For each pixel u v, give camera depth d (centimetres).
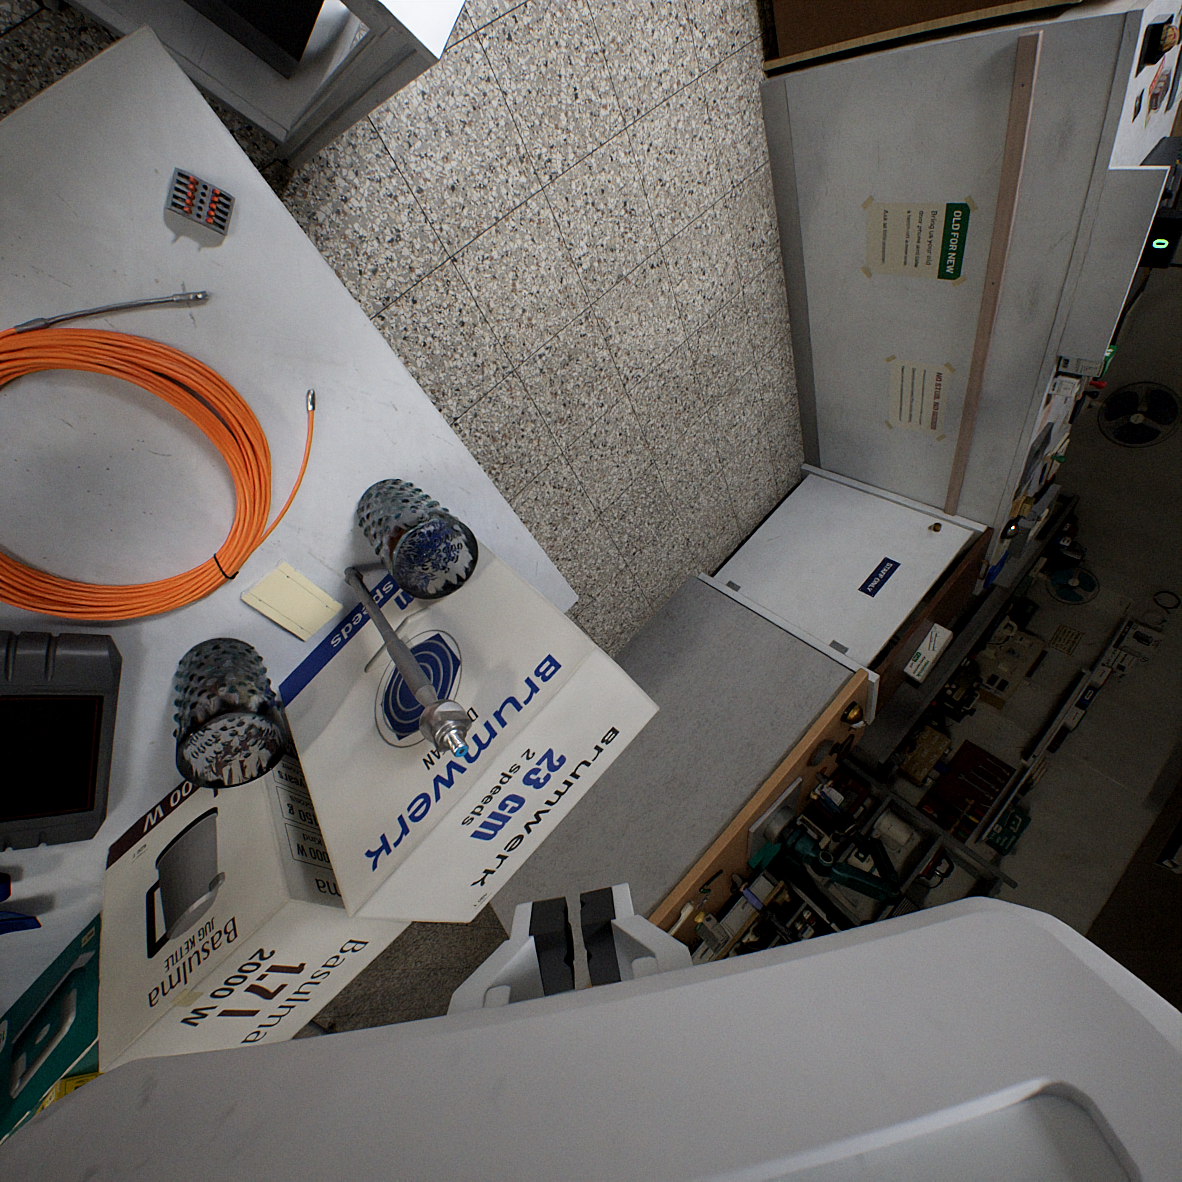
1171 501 313.9
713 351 175.6
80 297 32.3
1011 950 8.4
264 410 42.5
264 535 46.7
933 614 189.2
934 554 196.6
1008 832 307.5
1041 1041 6.7
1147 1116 5.4
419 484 54.5
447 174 103.2
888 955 8.9
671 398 173.6
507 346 129.3
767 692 187.1
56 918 50.0
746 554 233.5
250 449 42.0
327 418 45.9
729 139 140.1
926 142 119.4
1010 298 131.4
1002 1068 6.5
